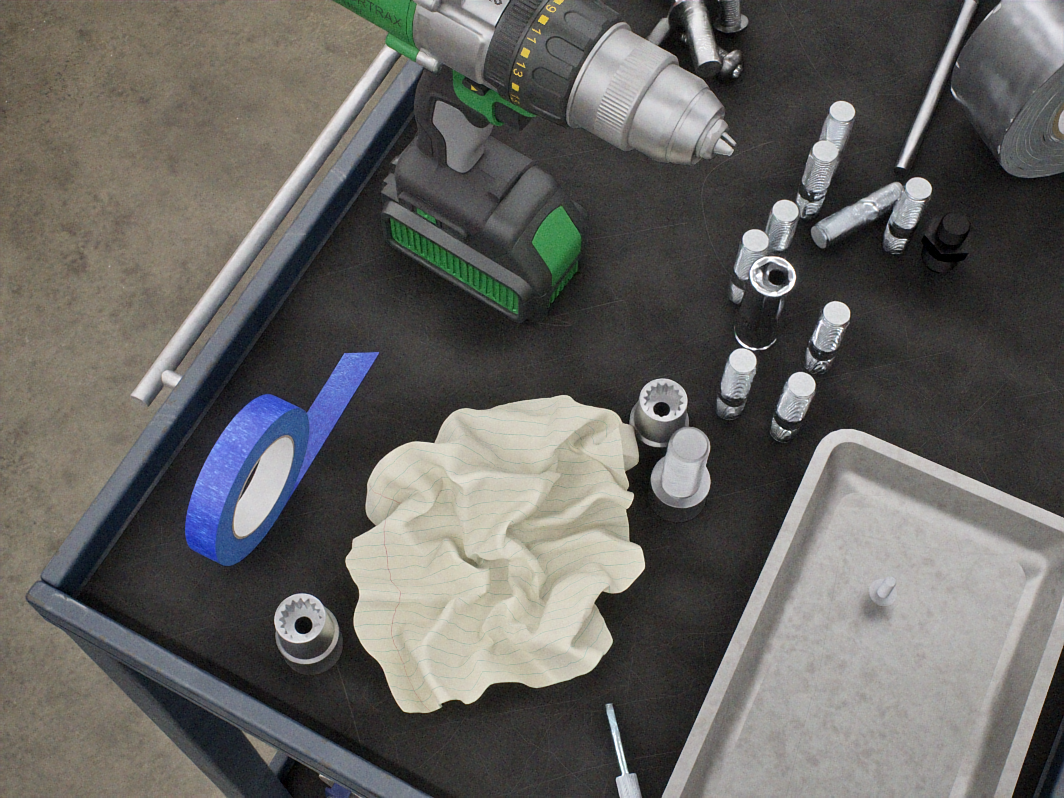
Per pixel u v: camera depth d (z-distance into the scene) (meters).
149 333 1.771
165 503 0.751
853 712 0.695
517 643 0.707
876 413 0.774
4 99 1.920
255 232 0.856
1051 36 0.728
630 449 0.731
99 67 1.943
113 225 1.837
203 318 0.833
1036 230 0.824
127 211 1.846
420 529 0.730
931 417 0.773
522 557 0.723
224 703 0.684
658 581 0.734
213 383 0.770
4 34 1.966
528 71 0.609
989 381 0.783
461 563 0.723
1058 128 0.786
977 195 0.833
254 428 0.679
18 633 1.610
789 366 0.786
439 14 0.618
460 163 0.739
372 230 0.822
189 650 0.717
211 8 1.987
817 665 0.704
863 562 0.727
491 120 0.685
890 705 0.696
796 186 0.836
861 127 0.854
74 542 0.718
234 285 0.847
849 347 0.791
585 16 0.605
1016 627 0.712
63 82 1.932
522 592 0.719
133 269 1.810
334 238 0.820
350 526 0.746
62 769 1.547
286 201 0.867
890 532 0.734
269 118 1.909
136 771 1.546
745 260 0.759
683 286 0.807
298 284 0.807
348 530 0.745
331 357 0.787
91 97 1.922
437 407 0.775
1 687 1.584
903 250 0.810
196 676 0.690
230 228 1.836
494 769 0.693
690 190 0.834
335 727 0.701
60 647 1.603
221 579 0.733
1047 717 0.705
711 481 0.757
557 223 0.760
